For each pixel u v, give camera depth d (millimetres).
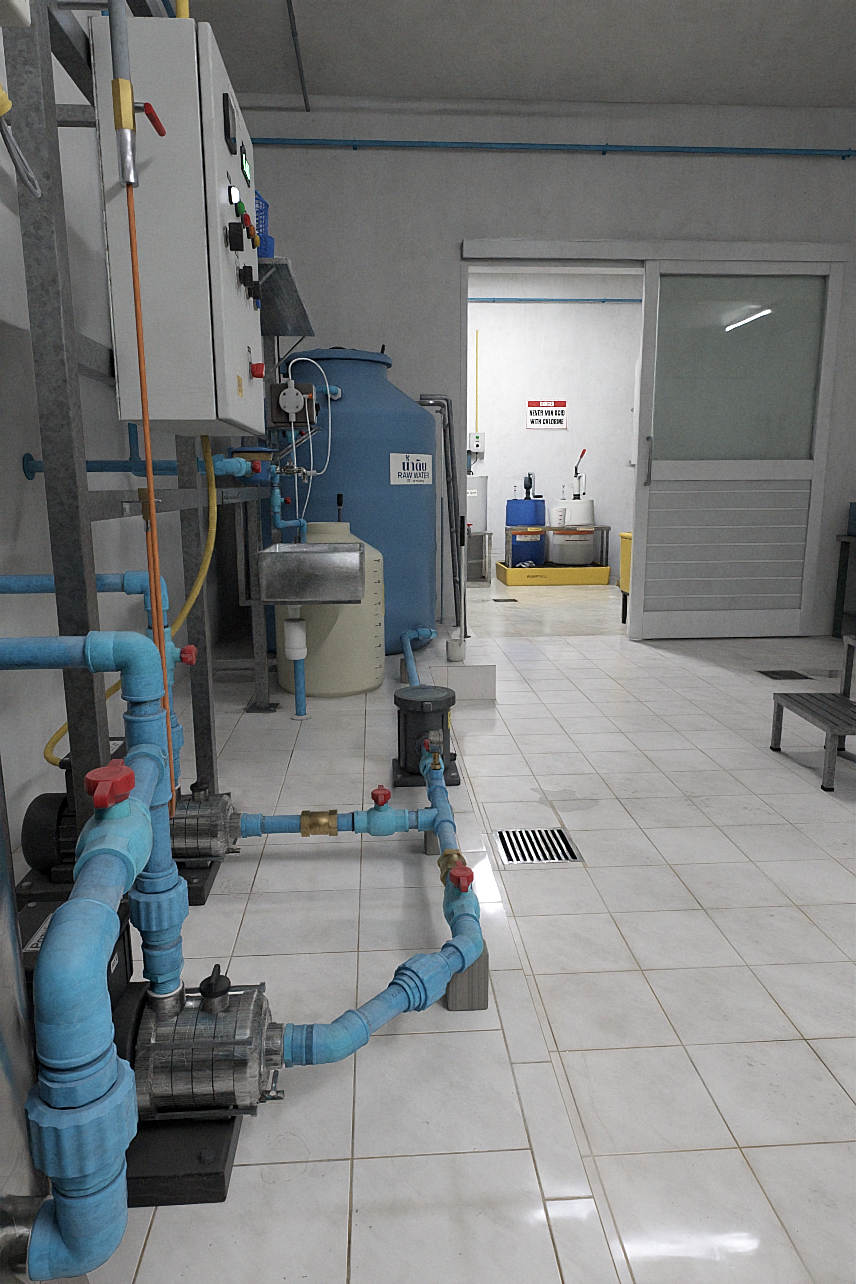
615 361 7530
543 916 1706
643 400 4423
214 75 1099
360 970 1266
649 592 4647
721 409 4513
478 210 4234
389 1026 1135
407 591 3574
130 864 601
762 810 2250
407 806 1910
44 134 924
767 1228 990
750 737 2894
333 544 2608
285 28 3486
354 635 2863
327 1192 870
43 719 1849
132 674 821
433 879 1557
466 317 4329
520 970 1264
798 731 2960
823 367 4450
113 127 1087
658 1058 1283
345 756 2264
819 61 3785
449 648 3461
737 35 3561
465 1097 1003
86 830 626
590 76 3912
